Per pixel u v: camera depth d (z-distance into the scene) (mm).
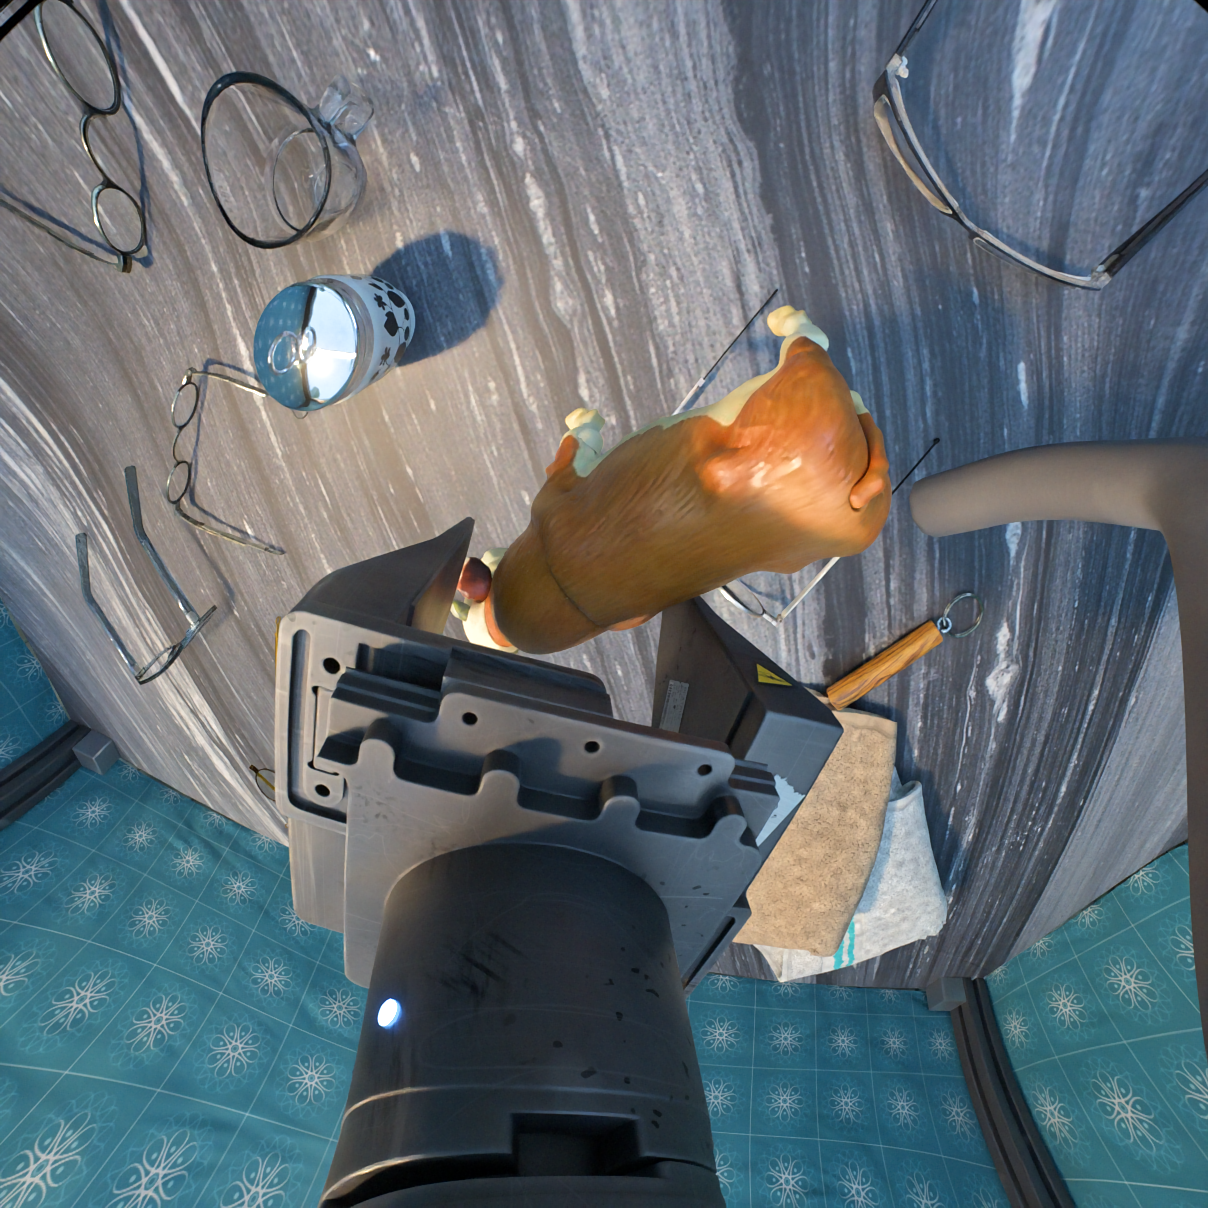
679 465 140
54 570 412
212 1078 377
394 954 80
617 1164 53
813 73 182
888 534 304
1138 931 433
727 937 140
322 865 126
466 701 90
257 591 385
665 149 211
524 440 304
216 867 533
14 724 491
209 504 349
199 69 206
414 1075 57
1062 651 325
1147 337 215
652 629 359
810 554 140
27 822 487
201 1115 359
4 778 479
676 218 231
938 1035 568
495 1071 57
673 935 111
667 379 277
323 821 112
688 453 140
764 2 173
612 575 152
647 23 180
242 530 358
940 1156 457
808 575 325
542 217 237
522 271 254
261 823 574
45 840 480
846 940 425
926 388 257
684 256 242
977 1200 438
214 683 452
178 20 199
